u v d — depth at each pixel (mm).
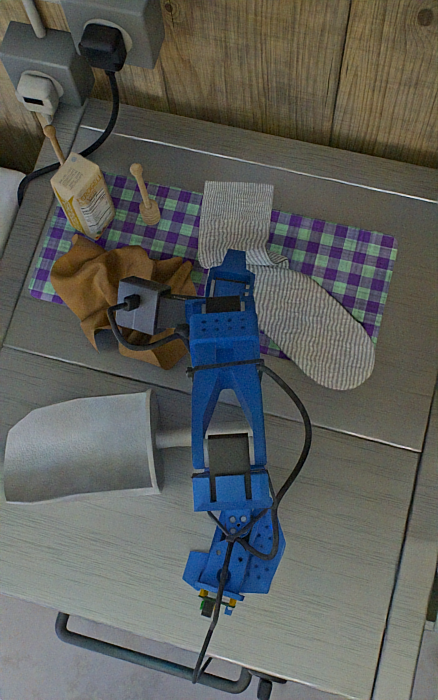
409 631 750
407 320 833
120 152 910
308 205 877
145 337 846
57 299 865
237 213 874
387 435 802
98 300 855
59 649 1675
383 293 842
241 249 832
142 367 839
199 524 790
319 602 763
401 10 710
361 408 811
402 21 723
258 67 844
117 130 918
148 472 798
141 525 794
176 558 783
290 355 826
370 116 872
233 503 542
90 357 845
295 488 794
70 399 785
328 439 805
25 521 803
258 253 822
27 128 1118
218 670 1643
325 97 862
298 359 825
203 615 697
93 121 924
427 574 763
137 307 700
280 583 770
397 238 859
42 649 1677
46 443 817
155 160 904
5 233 1010
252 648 756
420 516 778
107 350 846
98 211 833
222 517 731
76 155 797
